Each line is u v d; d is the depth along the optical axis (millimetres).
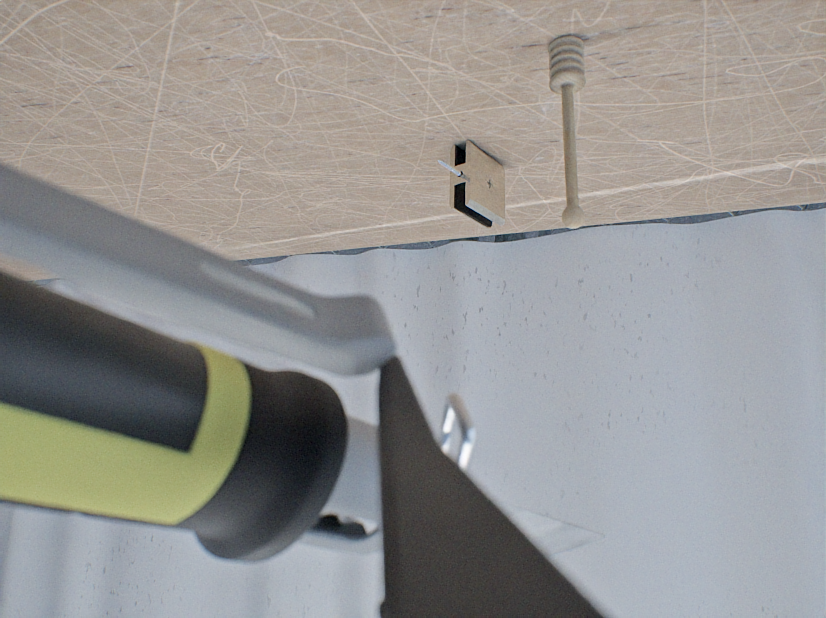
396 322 697
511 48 390
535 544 56
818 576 518
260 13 367
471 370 655
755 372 573
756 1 348
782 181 542
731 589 548
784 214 594
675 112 450
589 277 633
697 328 606
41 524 781
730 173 531
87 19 376
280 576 659
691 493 571
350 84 429
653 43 382
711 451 578
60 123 485
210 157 529
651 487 574
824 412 550
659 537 563
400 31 378
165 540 713
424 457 70
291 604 651
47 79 432
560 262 654
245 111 463
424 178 554
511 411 643
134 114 470
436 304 692
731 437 573
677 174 535
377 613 78
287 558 662
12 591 763
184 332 770
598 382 607
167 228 677
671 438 582
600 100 439
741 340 585
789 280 578
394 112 459
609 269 629
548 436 621
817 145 486
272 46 394
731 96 430
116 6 365
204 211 633
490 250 688
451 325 672
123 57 408
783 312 572
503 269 682
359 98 444
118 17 373
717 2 350
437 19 368
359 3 357
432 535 57
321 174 552
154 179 569
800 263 583
